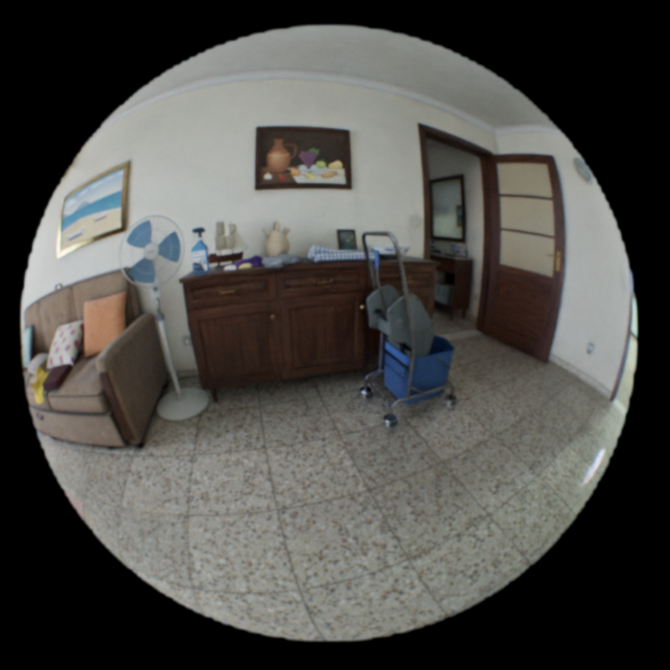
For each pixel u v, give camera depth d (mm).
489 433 1250
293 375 1672
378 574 608
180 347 1840
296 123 1508
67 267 1272
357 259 1558
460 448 1186
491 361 2070
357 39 741
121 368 1060
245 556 673
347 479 1079
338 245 1798
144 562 463
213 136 1377
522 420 1288
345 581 590
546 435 1101
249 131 1442
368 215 1918
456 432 1308
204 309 1379
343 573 626
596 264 1239
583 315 1506
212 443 1274
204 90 1156
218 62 849
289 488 1029
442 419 1433
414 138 1765
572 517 428
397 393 1471
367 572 623
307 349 1640
